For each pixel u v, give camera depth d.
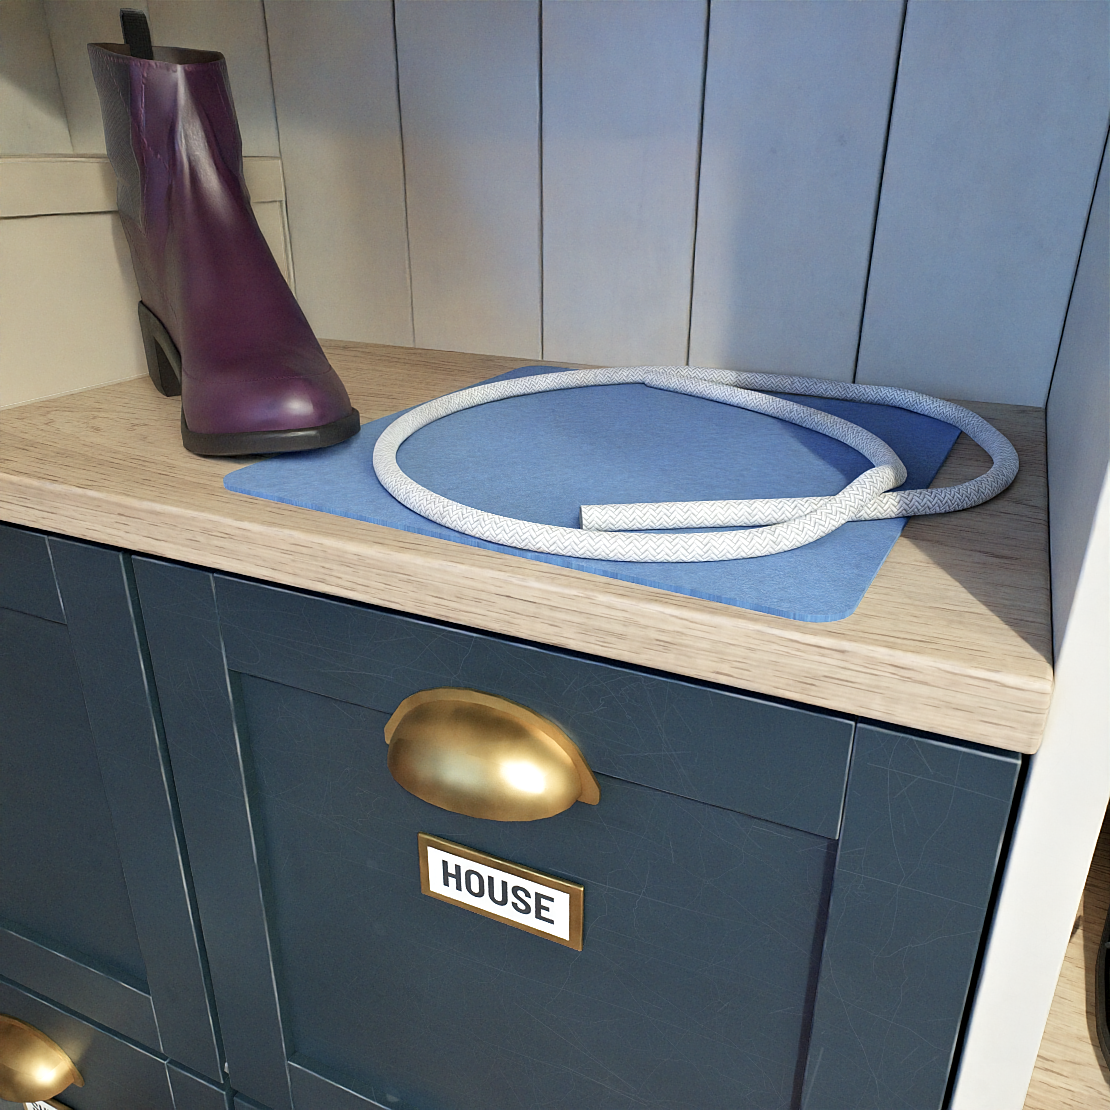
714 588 0.327
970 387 0.577
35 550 0.478
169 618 0.452
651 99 0.596
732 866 0.371
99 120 0.789
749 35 0.559
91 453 0.481
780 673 0.310
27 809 0.591
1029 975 0.323
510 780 0.362
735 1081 0.413
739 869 0.370
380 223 0.711
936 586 0.335
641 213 0.624
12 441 0.500
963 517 0.397
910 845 0.324
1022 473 0.449
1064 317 0.544
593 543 0.344
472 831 0.427
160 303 0.549
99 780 0.545
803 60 0.552
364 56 0.668
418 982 0.485
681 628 0.320
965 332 0.567
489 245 0.679
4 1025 0.692
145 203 0.526
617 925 0.409
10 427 0.524
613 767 0.368
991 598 0.326
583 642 0.340
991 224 0.542
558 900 0.413
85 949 0.625
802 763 0.331
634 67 0.593
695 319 0.634
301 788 0.469
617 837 0.391
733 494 0.415
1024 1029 0.332
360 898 0.480
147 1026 0.611
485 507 0.401
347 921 0.492
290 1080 0.559
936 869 0.323
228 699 0.455
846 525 0.381
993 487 0.408
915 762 0.312
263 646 0.431
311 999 0.533
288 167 0.727
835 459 0.461
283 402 0.437
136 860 0.544
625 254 0.639
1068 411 0.409
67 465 0.463
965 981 0.335
